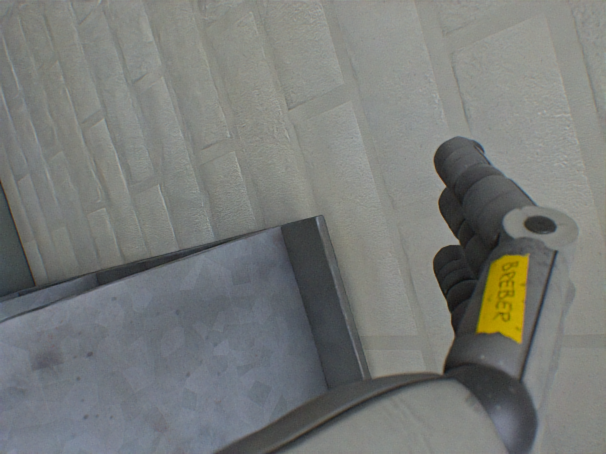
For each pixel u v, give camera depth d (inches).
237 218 23.84
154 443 14.82
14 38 34.99
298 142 20.25
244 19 20.49
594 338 14.62
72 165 33.87
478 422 3.16
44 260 41.37
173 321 15.87
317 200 20.28
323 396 3.34
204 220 25.58
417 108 16.45
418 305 18.35
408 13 15.87
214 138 23.52
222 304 17.23
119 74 27.49
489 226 5.14
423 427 3.01
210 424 16.19
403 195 17.60
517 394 3.40
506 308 3.92
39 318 13.23
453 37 15.18
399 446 2.92
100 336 14.24
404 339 19.14
